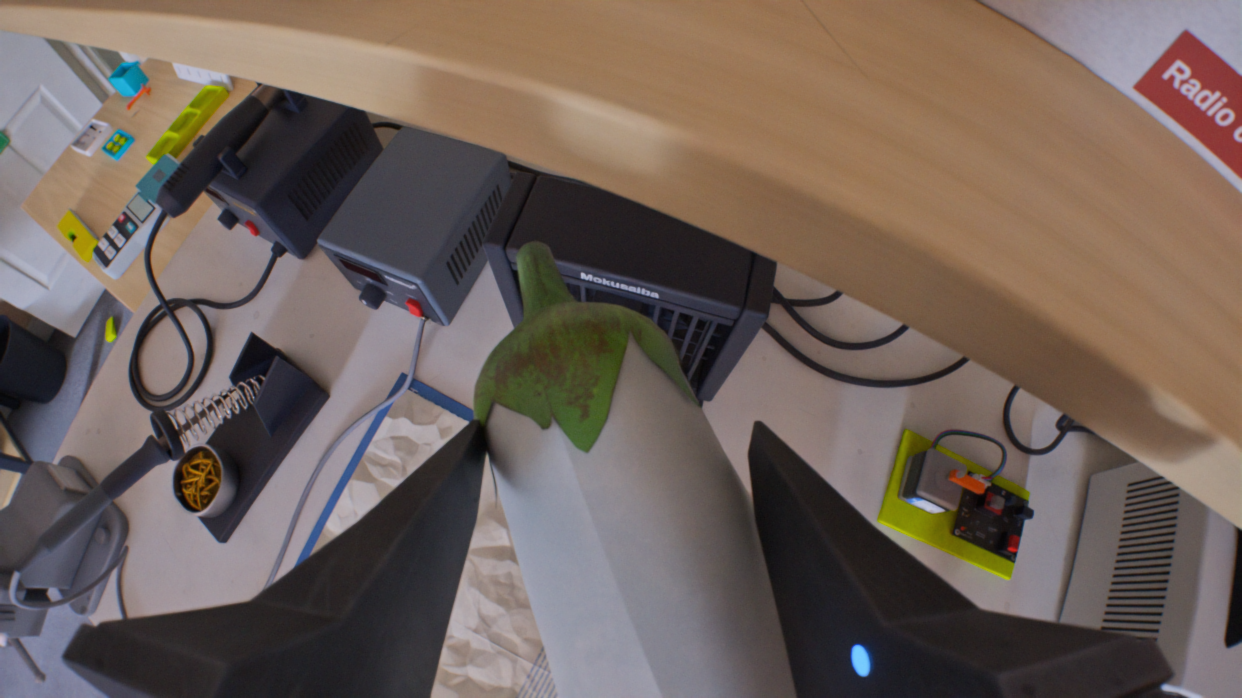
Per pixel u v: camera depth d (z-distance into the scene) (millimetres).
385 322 461
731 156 67
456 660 360
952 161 68
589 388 99
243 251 490
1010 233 64
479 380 111
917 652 50
